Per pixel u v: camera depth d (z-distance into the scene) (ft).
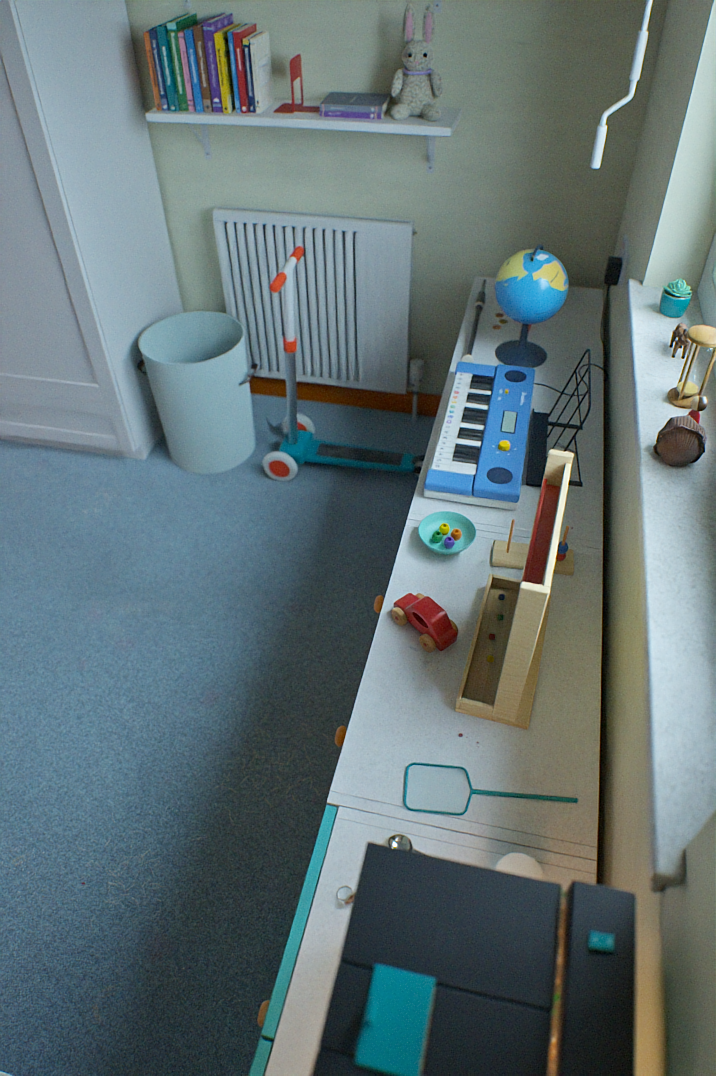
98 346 7.080
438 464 4.893
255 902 4.903
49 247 6.441
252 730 5.848
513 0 5.765
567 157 6.520
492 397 5.405
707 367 4.184
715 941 1.852
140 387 7.915
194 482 8.019
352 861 3.181
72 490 7.950
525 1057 1.869
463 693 3.749
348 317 7.887
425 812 3.338
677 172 4.377
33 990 4.500
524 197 6.860
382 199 7.193
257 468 8.176
